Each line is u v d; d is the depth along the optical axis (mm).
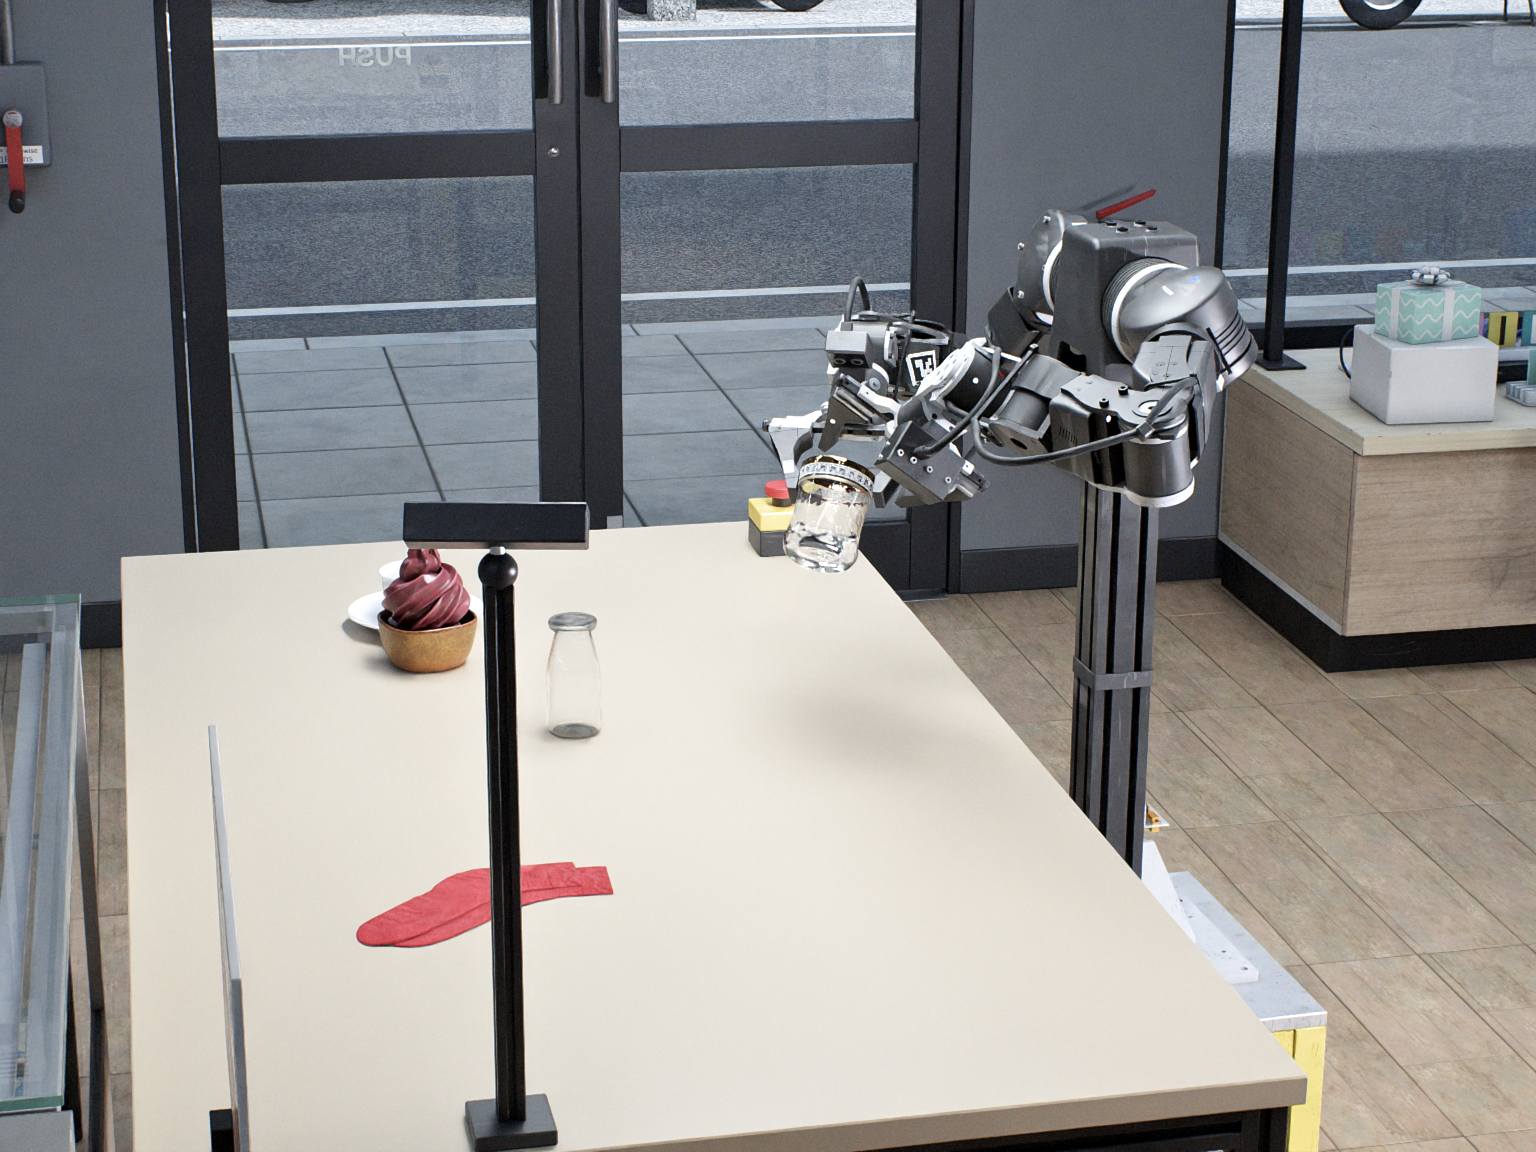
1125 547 2850
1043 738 4951
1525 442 5126
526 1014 2267
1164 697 5151
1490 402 5148
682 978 2330
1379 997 3992
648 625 3187
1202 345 2577
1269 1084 2169
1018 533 5711
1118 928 2427
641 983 2321
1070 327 2811
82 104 5090
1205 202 5590
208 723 2886
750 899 2480
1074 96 5471
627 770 2768
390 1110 2115
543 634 3155
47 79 5065
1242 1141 2191
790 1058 2197
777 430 2884
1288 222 5510
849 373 2882
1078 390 2512
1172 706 5107
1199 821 4598
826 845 2595
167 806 2676
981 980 2329
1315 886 4355
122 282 5196
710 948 2385
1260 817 4616
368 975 2333
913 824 2643
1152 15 5457
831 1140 2102
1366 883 4366
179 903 2467
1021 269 2957
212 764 1581
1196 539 5790
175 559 3413
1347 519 5143
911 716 2914
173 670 3037
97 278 5184
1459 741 4946
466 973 2337
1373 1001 3980
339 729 2871
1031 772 2768
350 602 3260
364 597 3211
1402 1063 3803
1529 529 5201
